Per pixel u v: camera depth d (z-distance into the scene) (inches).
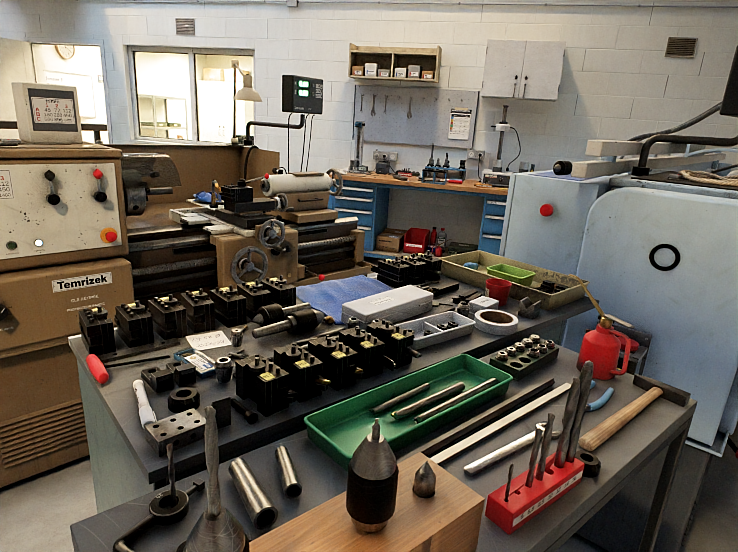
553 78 179.19
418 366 39.36
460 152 205.13
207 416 13.53
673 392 37.33
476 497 21.69
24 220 68.35
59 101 74.51
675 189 58.75
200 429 28.74
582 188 62.34
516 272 62.51
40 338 71.18
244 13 211.41
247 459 28.44
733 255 52.89
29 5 235.87
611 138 189.72
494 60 182.38
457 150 205.20
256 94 102.21
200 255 90.94
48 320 71.30
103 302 75.98
